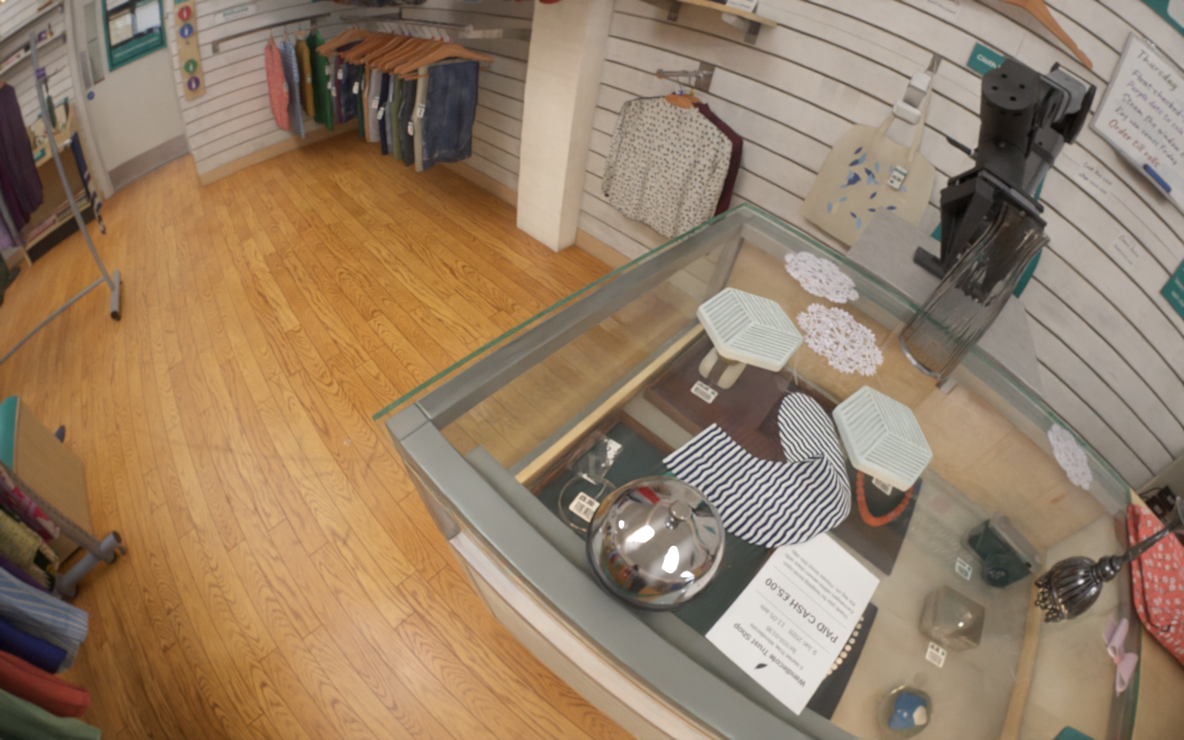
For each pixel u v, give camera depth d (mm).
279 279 1543
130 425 902
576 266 1960
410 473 323
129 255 1408
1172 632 175
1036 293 924
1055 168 741
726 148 1216
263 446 1059
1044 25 533
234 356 1234
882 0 800
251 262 1576
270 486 987
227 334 1287
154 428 940
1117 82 484
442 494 259
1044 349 967
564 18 1293
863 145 1044
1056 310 897
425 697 757
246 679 617
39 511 280
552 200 1844
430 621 889
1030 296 941
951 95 836
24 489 305
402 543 1006
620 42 1353
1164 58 339
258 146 2167
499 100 1879
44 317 938
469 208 2153
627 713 448
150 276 1359
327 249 1733
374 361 1380
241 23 1497
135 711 369
